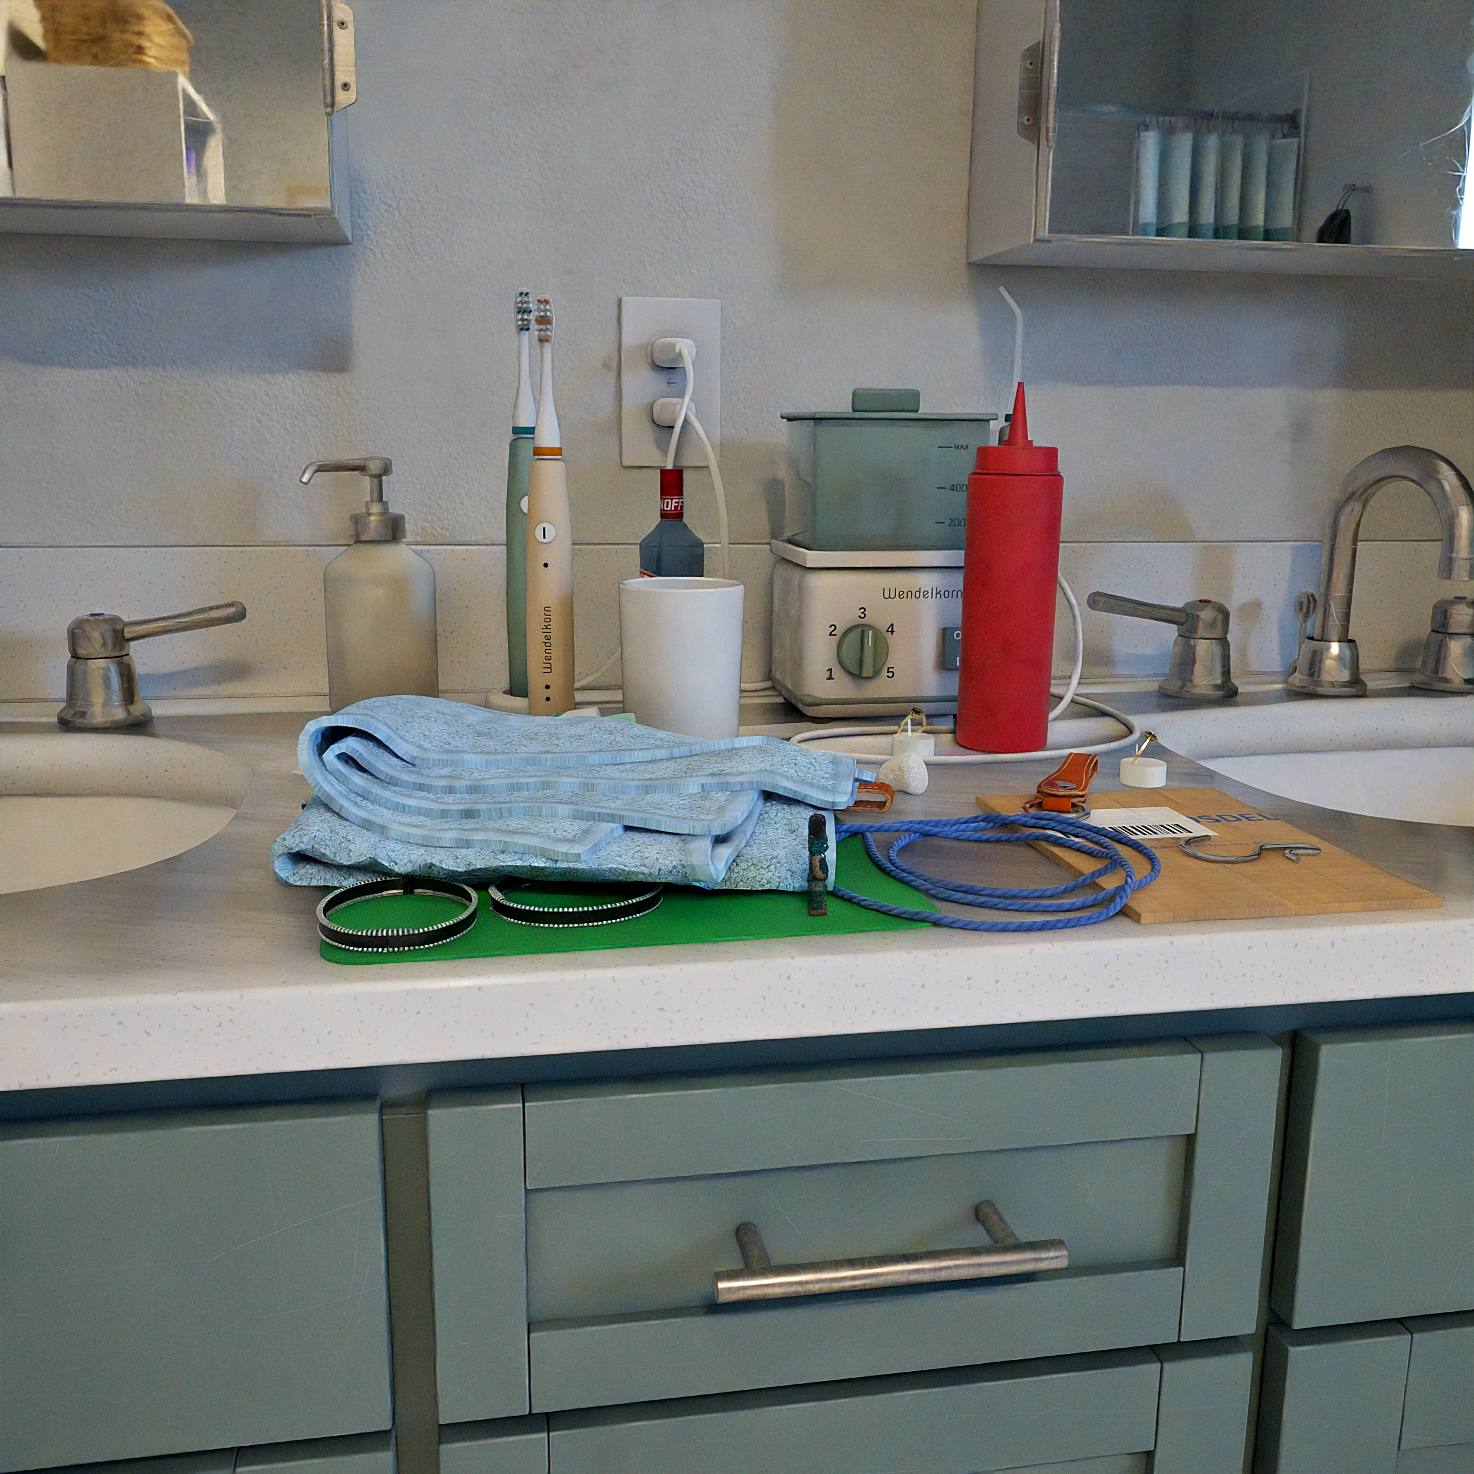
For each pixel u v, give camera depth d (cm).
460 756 62.2
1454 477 90.2
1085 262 100.9
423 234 95.6
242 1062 47.5
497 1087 53.3
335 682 90.9
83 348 93.3
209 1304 51.4
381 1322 52.7
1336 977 54.4
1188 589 108.4
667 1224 54.9
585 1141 52.8
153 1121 50.4
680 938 51.8
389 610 89.2
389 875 56.9
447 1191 52.2
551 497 80.6
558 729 66.6
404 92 93.6
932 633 89.8
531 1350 54.1
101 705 87.6
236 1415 52.5
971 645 82.5
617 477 101.1
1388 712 98.5
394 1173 53.8
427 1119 51.5
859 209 100.4
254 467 96.6
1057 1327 58.2
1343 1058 58.0
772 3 96.6
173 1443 52.2
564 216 96.9
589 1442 55.4
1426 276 107.6
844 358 102.3
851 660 88.1
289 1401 52.7
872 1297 56.5
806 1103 54.1
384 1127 53.4
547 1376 54.5
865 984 51.0
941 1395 57.8
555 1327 54.4
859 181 100.0
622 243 98.0
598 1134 52.8
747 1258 53.4
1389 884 58.0
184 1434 52.2
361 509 98.4
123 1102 51.4
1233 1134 57.8
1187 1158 58.3
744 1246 54.1
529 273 97.3
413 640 90.4
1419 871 61.2
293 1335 52.2
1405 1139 59.3
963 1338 57.5
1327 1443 61.9
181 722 89.1
